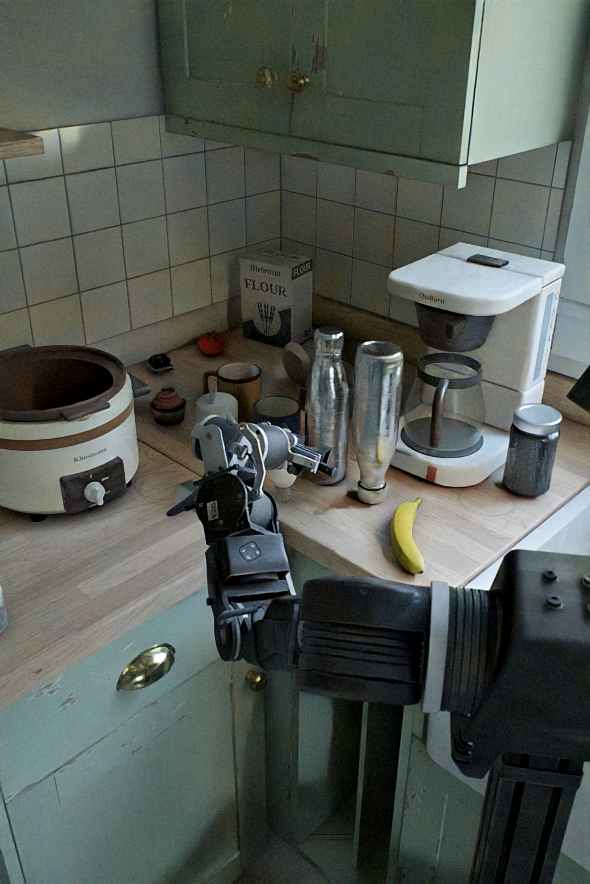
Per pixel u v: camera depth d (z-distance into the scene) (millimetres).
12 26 1327
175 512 933
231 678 1335
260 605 790
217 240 1796
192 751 1342
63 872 1195
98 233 1572
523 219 1482
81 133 1474
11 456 1177
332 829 1672
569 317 1476
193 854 1459
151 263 1688
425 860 1333
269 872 1715
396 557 1175
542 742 612
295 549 1280
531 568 634
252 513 890
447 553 1184
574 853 1047
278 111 1369
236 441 925
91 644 1046
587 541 1372
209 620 1237
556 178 1411
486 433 1406
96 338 1654
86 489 1212
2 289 1469
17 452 1172
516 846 713
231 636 820
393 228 1693
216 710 1350
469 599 631
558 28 1225
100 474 1225
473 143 1170
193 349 1821
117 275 1638
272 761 1582
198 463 1397
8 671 978
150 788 1293
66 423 1165
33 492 1205
